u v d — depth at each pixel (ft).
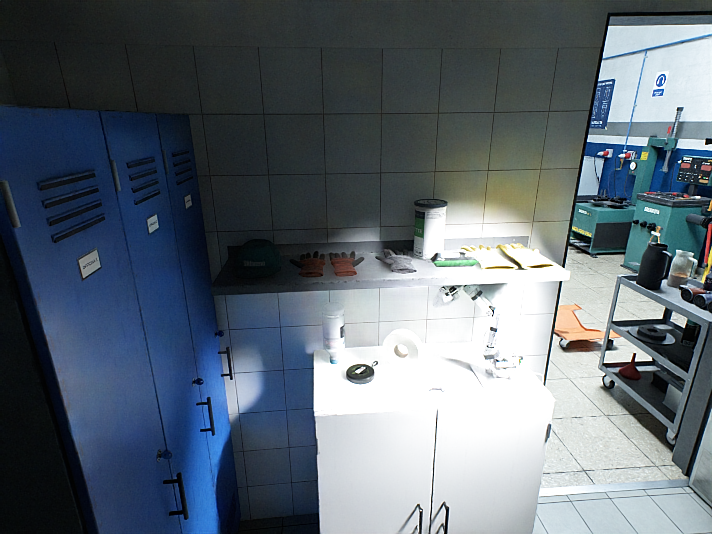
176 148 3.966
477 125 4.876
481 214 5.241
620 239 18.436
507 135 4.948
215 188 4.825
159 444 3.303
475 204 5.190
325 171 4.880
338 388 4.765
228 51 4.384
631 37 19.566
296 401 5.894
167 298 3.571
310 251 5.171
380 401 4.541
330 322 4.955
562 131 4.997
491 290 5.610
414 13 4.434
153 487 3.171
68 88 4.362
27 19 4.143
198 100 4.508
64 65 4.293
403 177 4.992
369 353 5.471
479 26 4.536
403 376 4.978
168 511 3.454
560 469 7.420
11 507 2.291
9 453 2.181
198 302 4.462
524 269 4.629
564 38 4.661
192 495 4.068
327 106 4.650
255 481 6.287
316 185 4.924
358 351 5.520
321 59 4.490
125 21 4.217
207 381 4.700
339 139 4.777
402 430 4.518
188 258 4.181
